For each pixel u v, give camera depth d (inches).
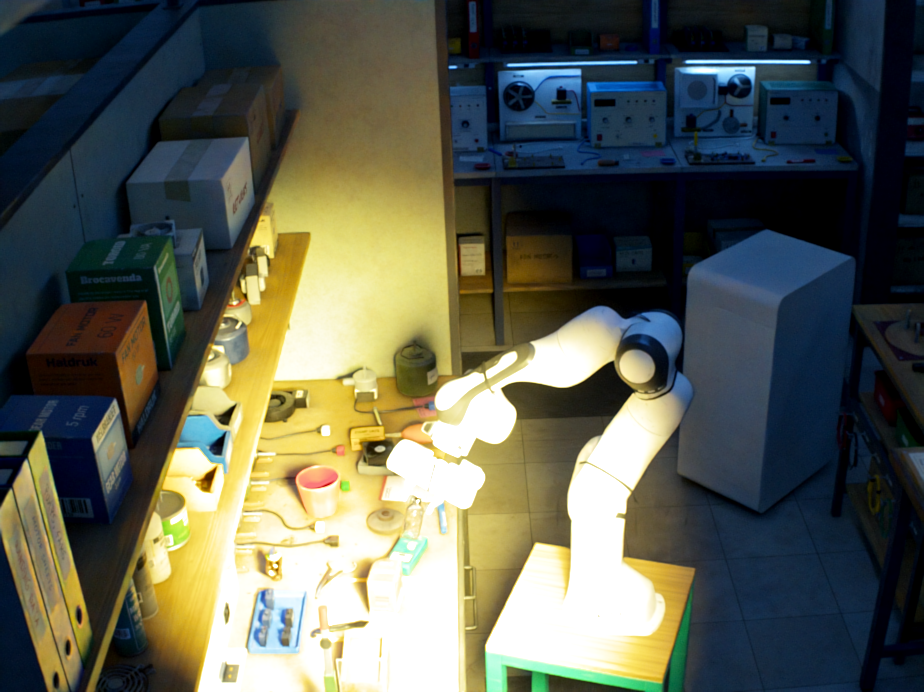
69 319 70.21
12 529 45.05
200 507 88.07
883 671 141.34
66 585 50.96
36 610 47.00
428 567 111.28
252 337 112.62
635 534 169.60
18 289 71.57
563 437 193.01
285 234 134.55
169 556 83.42
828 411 175.99
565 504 176.88
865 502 163.43
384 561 105.95
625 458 95.36
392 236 135.82
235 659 97.31
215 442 95.64
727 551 164.92
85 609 53.33
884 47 189.23
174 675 72.59
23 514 46.35
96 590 57.67
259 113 107.96
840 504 169.31
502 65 220.64
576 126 216.61
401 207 134.20
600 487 95.41
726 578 159.74
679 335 93.72
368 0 123.37
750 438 166.33
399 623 104.46
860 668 142.22
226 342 106.18
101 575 58.73
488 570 164.09
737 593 156.82
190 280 84.05
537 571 110.62
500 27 217.27
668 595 106.56
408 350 139.34
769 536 167.31
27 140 81.63
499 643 102.15
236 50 125.83
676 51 211.72
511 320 230.07
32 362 66.75
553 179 206.59
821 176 205.64
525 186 232.63
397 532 116.26
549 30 217.44
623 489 96.00
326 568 111.70
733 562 162.68
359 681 95.15
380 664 96.85
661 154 210.75
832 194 226.56
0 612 45.68
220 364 102.96
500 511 176.10
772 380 160.42
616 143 214.95
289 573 111.20
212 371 102.48
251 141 103.62
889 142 196.81
